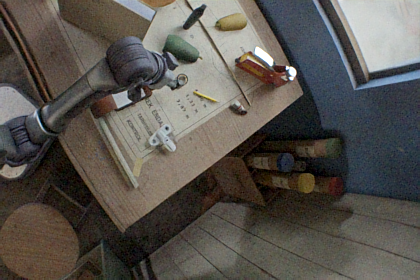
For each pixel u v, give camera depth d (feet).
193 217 5.405
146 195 2.014
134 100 1.621
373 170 2.764
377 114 2.330
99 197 1.797
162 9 2.094
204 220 5.169
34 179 3.928
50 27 1.639
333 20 2.296
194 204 5.424
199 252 4.156
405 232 2.112
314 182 3.253
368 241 2.348
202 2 2.284
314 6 2.233
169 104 2.120
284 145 3.708
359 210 2.898
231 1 2.446
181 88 2.172
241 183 4.566
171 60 1.525
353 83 2.448
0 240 2.056
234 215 4.732
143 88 2.002
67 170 4.250
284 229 3.547
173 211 5.201
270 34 2.678
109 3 1.311
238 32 2.468
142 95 1.996
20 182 3.786
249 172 4.114
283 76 2.300
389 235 2.215
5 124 1.191
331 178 3.320
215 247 4.065
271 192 4.509
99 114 1.767
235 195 5.185
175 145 2.139
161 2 1.916
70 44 1.729
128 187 1.948
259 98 2.561
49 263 2.290
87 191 4.415
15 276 3.614
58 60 1.690
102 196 1.849
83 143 1.794
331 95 2.789
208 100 2.289
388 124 2.256
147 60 1.227
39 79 1.594
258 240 3.650
